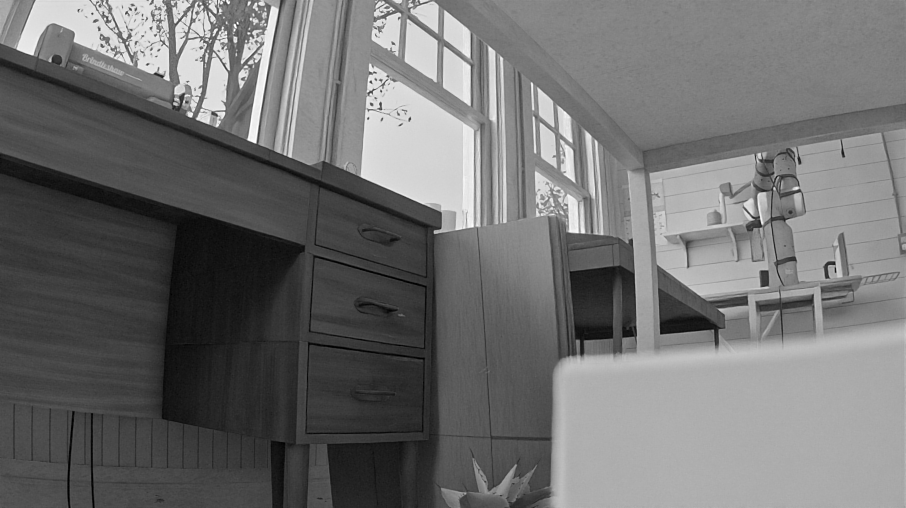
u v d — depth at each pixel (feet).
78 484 3.231
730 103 2.540
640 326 2.979
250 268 3.395
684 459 0.225
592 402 0.257
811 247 9.679
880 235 8.807
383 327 3.551
